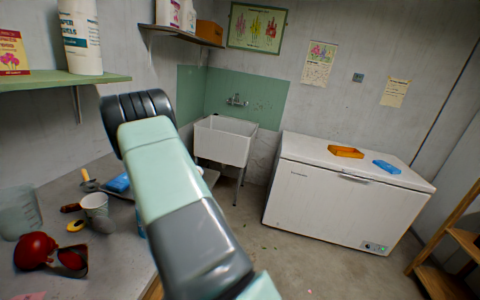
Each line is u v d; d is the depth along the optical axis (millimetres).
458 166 1801
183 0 1225
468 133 1770
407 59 1725
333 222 1739
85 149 933
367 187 1538
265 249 1694
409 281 1581
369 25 1697
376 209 1593
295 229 1865
